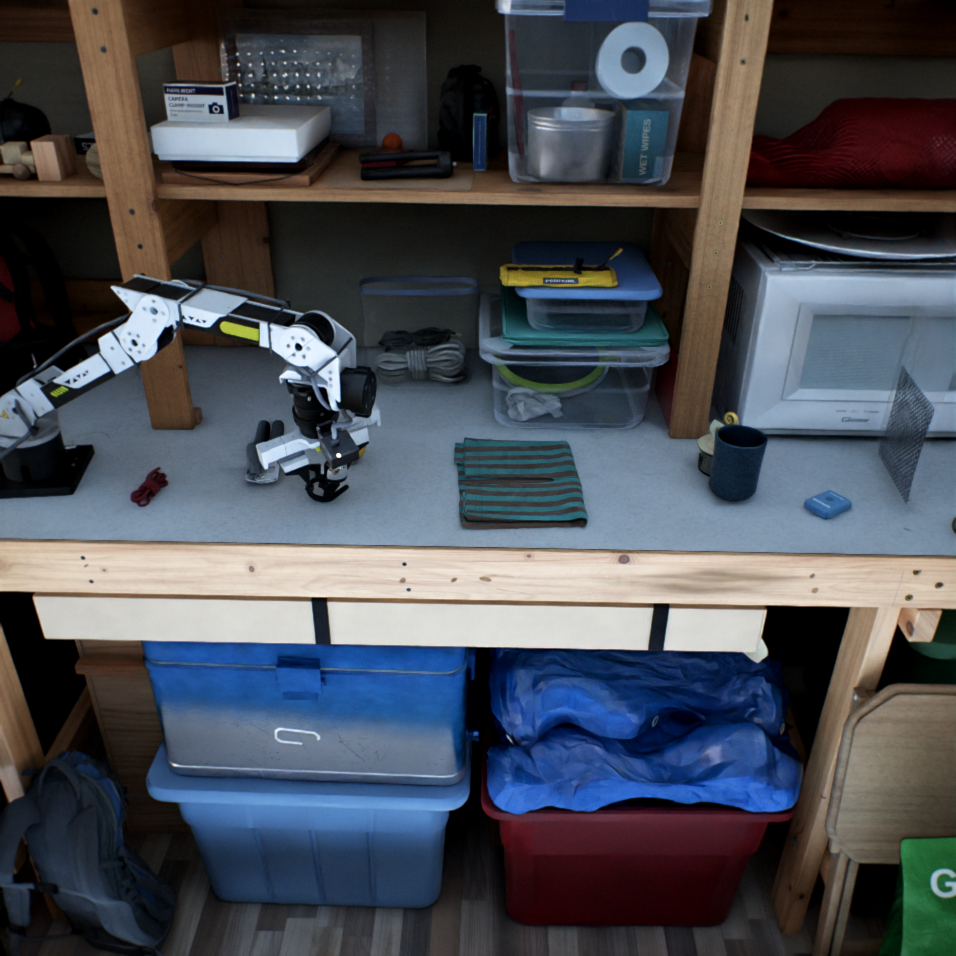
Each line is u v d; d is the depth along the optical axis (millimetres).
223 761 1641
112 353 1263
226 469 1472
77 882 1534
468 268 1858
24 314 1655
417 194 1397
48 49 1660
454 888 1912
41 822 1596
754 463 1358
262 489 1419
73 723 1954
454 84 1584
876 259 1463
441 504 1387
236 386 1756
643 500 1406
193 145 1382
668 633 1444
